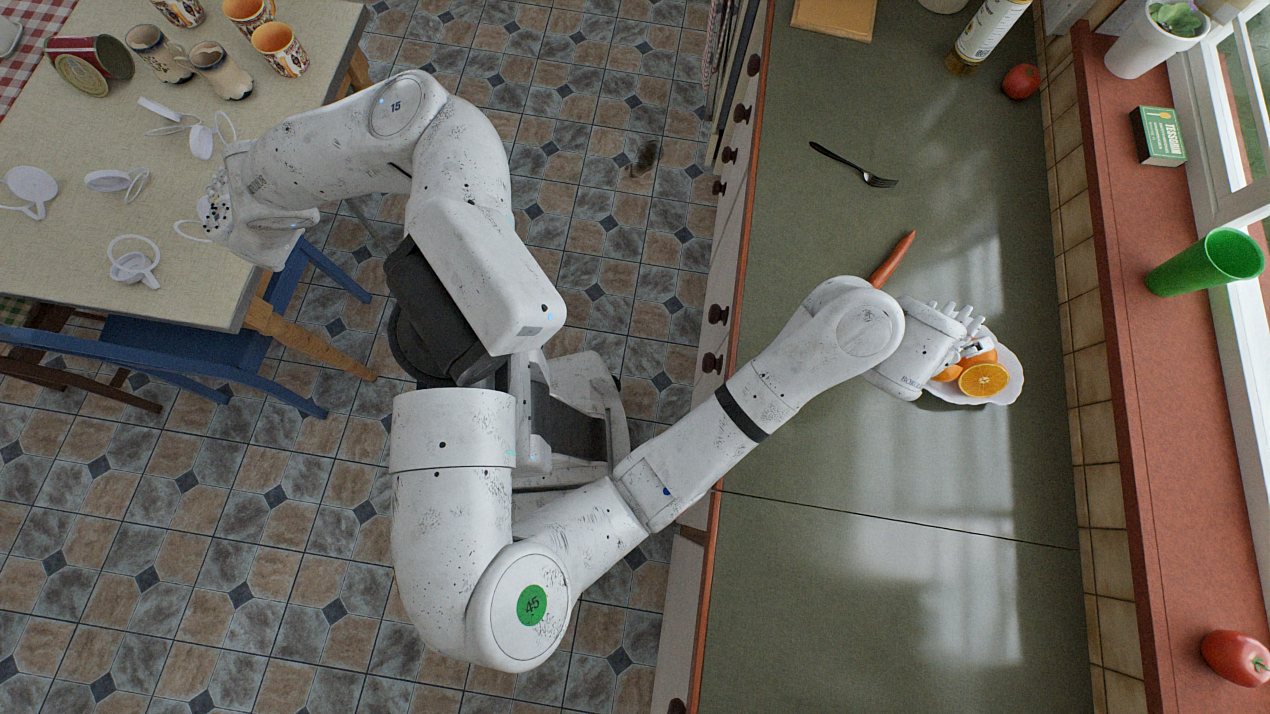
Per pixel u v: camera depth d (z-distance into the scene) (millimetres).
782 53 1087
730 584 782
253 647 1522
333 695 1494
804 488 827
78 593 1549
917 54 1099
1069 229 943
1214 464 736
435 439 387
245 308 1064
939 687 751
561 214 1978
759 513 814
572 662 1538
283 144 523
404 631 1547
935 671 757
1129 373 773
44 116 1158
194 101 1183
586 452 1153
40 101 1169
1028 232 980
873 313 497
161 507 1626
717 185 1701
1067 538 818
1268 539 692
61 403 1710
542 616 401
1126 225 848
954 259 957
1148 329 795
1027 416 874
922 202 991
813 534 807
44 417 1695
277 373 1763
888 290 934
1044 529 821
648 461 599
